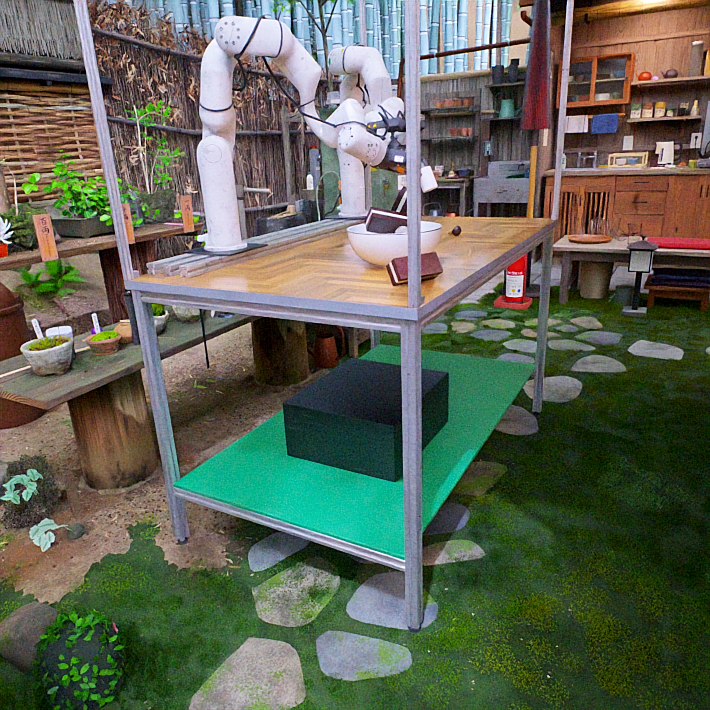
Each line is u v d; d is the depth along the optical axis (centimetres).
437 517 189.9
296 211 542.9
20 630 137.5
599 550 171.6
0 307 252.8
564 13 470.2
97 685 124.6
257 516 160.7
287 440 185.3
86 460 211.8
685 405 258.9
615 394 273.0
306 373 306.1
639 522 182.9
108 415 204.2
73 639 123.5
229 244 170.9
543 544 175.2
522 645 140.8
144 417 216.2
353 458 174.4
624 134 537.3
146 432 217.9
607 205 562.8
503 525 184.6
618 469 212.3
